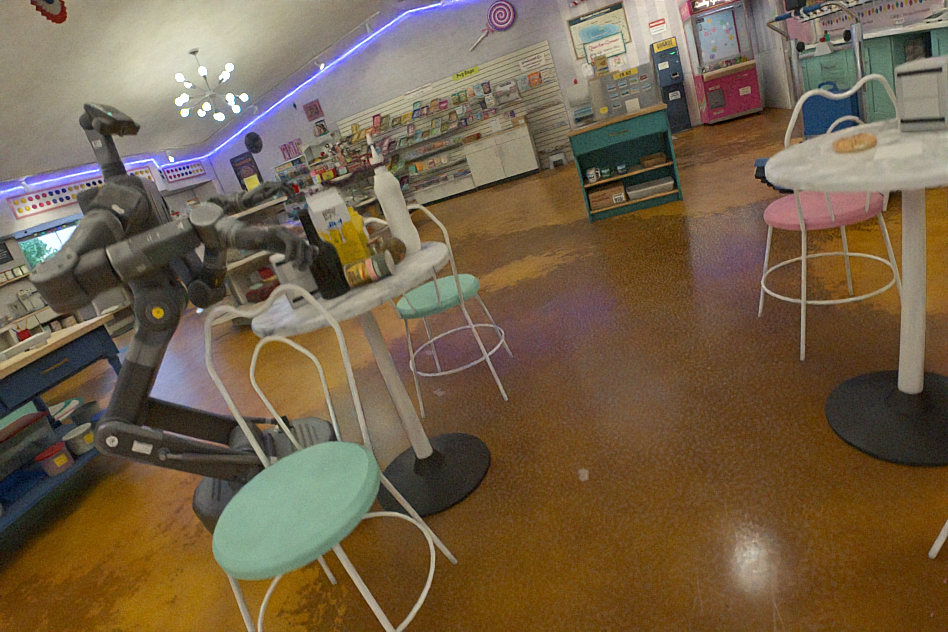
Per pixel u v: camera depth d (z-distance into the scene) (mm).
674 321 2112
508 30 8068
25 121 4912
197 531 1793
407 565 1330
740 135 5845
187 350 4753
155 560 1696
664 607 984
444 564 1293
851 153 989
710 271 2464
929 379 1244
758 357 1669
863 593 851
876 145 986
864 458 1131
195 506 1488
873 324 1599
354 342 3271
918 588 813
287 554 822
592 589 1083
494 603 1132
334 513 880
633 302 2429
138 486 2304
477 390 2127
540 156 8810
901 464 1071
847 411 1262
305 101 9431
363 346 3138
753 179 3803
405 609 1194
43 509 2393
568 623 1025
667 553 1102
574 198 5402
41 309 6241
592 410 1721
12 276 6353
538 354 2252
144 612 1450
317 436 1658
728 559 1031
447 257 1365
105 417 1314
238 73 7119
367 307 1162
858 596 850
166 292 1308
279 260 1275
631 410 1646
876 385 1295
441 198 9249
